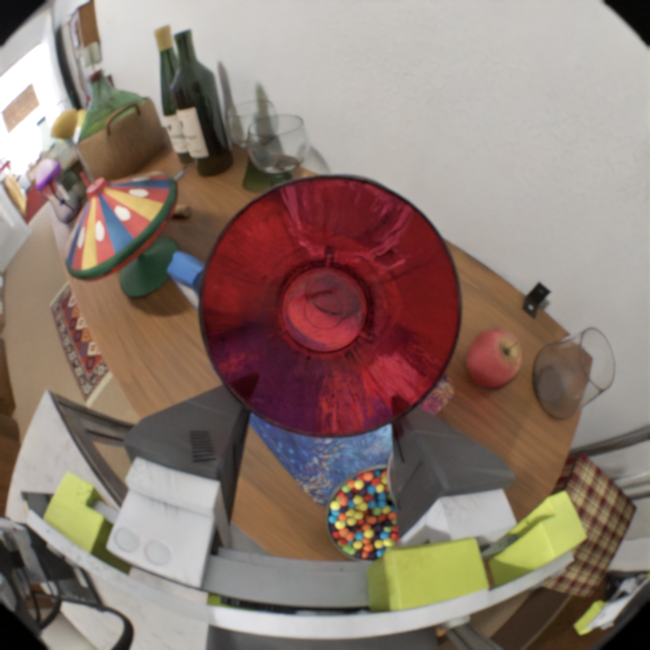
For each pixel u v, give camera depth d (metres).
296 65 0.295
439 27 0.150
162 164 0.499
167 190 0.272
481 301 0.331
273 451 0.258
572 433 0.247
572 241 0.240
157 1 0.192
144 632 0.111
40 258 1.422
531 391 0.277
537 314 0.322
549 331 0.311
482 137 0.239
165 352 0.306
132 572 0.161
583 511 0.225
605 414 0.334
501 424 0.263
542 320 0.318
